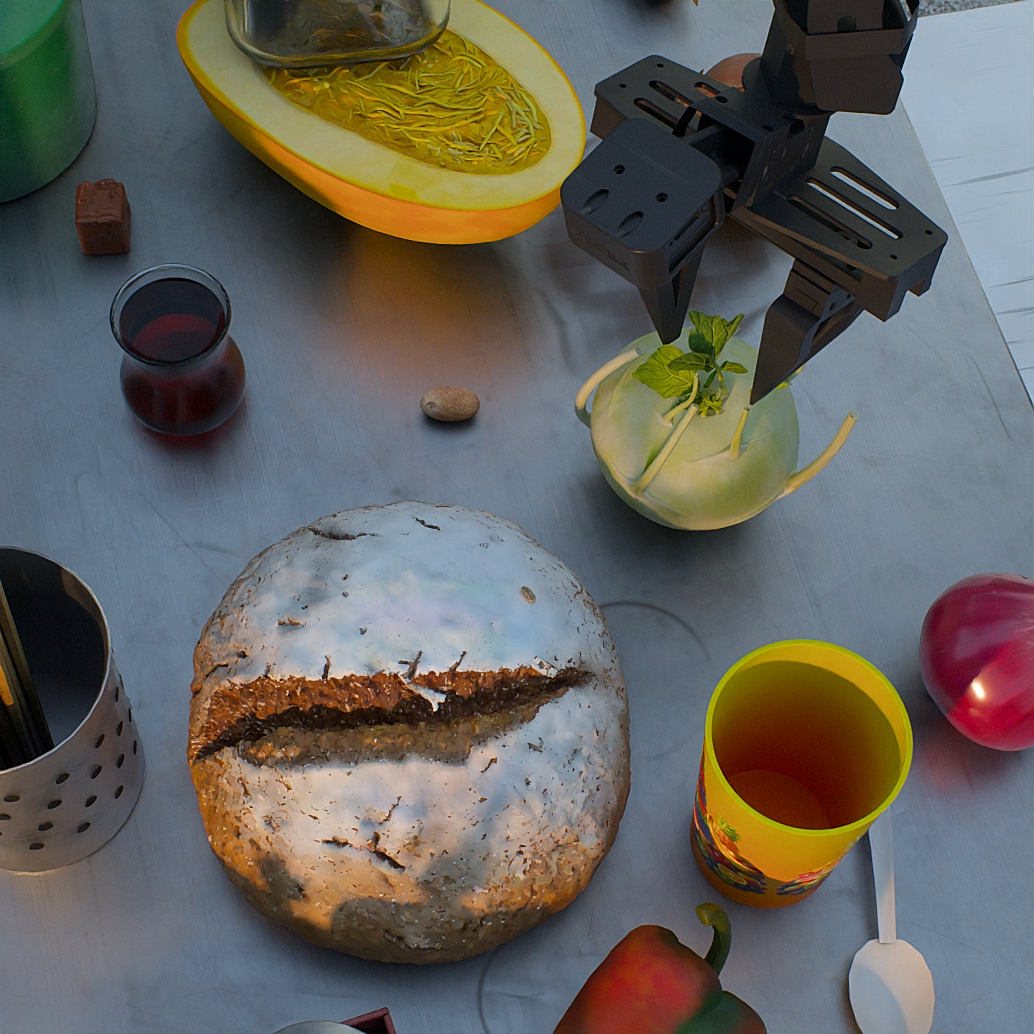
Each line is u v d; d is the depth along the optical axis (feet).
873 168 3.612
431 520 3.035
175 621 3.184
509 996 2.953
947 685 3.011
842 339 3.457
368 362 3.399
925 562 3.283
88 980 2.938
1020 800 3.115
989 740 3.027
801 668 2.820
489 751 2.831
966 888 3.052
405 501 3.083
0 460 3.291
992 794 3.118
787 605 3.240
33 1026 2.906
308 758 2.839
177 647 3.165
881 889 3.001
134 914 2.982
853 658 2.755
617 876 3.037
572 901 3.018
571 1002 2.953
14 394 3.344
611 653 3.015
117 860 3.016
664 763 3.117
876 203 2.711
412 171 3.240
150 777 3.073
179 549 3.237
